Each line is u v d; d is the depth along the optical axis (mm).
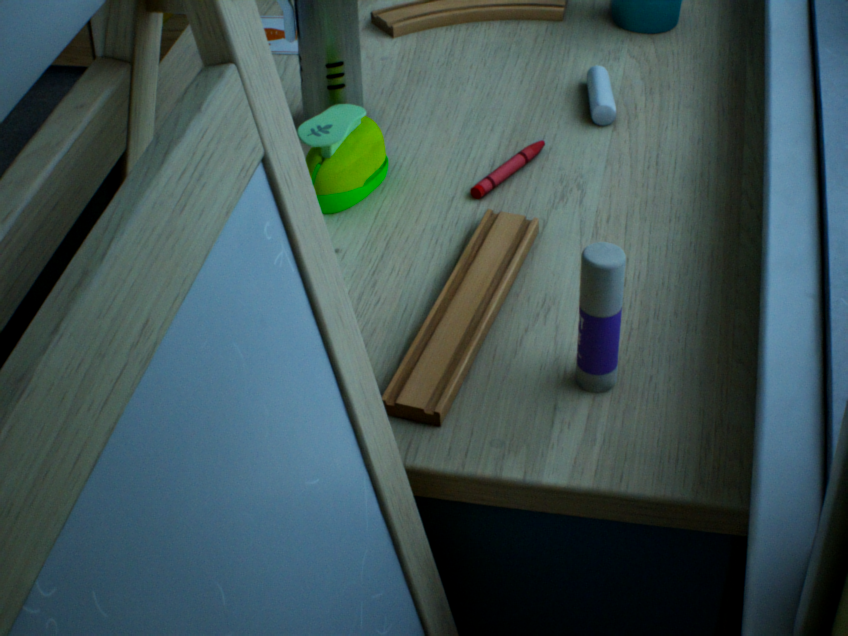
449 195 1084
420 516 897
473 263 995
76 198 612
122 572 515
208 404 592
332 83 1116
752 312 963
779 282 871
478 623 952
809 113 1031
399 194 1087
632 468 850
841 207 916
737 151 1125
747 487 834
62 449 474
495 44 1275
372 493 777
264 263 655
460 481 855
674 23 1290
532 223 1031
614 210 1063
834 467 583
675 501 830
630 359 929
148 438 541
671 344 939
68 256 643
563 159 1120
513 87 1212
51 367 470
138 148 688
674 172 1102
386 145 1143
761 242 1027
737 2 1339
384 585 787
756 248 1021
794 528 710
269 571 641
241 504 617
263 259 654
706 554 865
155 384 549
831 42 1100
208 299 597
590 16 1316
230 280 619
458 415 891
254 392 637
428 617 847
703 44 1270
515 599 928
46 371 467
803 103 1043
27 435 454
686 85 1210
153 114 697
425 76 1231
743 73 1226
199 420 583
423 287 995
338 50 1099
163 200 554
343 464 738
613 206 1067
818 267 882
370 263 1019
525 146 1136
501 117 1173
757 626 661
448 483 858
